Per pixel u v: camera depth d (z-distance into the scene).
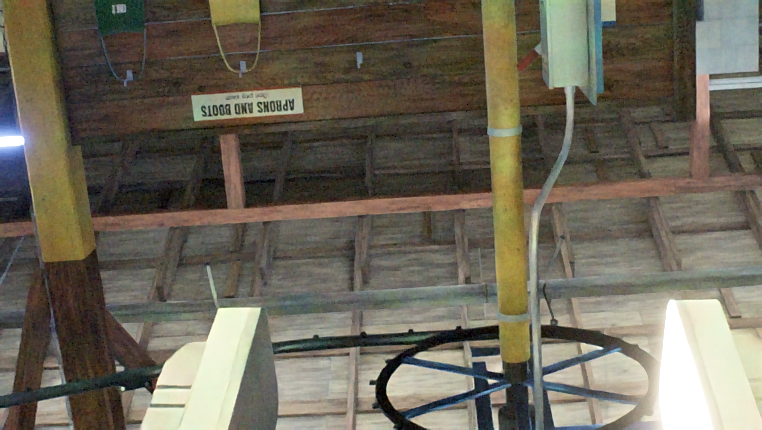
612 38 4.193
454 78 4.262
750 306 8.179
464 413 7.503
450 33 4.213
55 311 4.528
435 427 7.414
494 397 7.554
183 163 10.778
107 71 4.308
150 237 9.706
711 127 10.292
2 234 9.436
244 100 4.316
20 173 10.907
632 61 4.214
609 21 4.172
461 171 10.194
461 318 8.379
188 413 0.137
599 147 10.345
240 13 4.194
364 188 10.089
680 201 9.458
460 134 10.741
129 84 4.319
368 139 10.405
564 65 2.442
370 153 10.178
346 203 9.233
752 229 8.907
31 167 4.354
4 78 12.922
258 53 4.243
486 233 9.309
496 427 7.362
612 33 4.187
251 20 4.202
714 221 9.159
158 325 8.623
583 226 9.270
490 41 2.813
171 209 9.421
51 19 4.236
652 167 9.965
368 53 4.248
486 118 11.012
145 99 4.334
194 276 9.146
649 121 10.628
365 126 11.088
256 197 10.120
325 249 9.244
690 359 0.140
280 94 4.304
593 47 2.384
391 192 9.991
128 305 6.573
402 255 9.145
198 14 4.230
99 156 10.972
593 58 2.390
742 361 0.145
